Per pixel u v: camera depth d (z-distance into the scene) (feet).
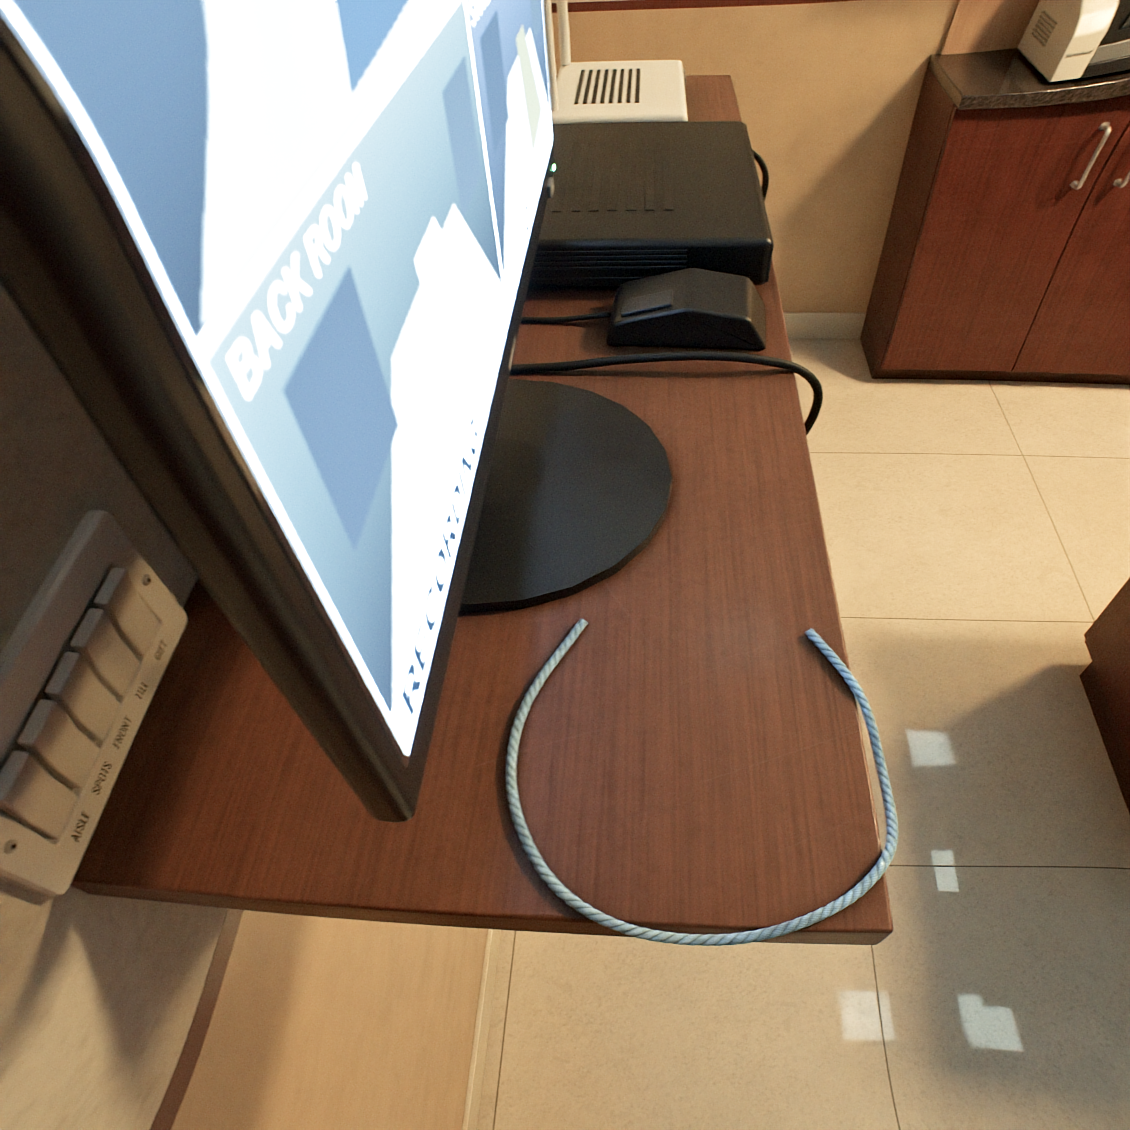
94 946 1.134
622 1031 4.233
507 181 1.194
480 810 1.103
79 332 0.320
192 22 0.359
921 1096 3.951
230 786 1.144
